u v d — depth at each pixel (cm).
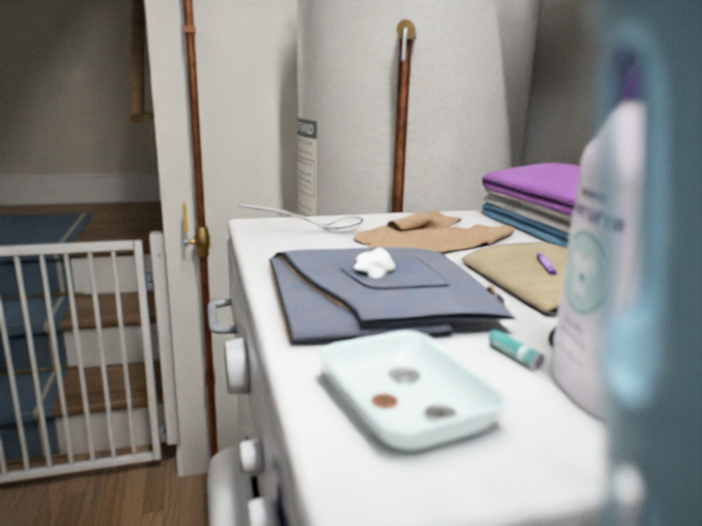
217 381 171.6
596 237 35.4
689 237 9.4
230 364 58.1
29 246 150.3
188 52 136.5
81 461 184.1
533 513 29.1
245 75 147.9
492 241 76.8
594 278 35.8
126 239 229.2
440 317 48.2
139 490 171.7
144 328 164.7
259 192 157.9
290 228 83.8
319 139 113.6
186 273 159.2
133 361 209.2
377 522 27.8
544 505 29.4
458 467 32.0
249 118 151.3
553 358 42.1
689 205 9.3
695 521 10.4
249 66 147.5
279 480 37.1
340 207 113.3
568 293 39.1
